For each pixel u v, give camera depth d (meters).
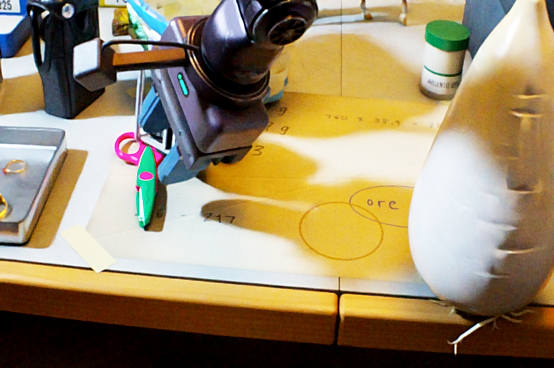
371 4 1.005
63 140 0.684
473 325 0.554
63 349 0.747
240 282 0.578
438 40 0.771
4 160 0.684
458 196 0.483
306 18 0.487
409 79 0.841
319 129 0.750
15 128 0.694
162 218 0.632
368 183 0.682
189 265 0.589
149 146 0.697
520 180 0.462
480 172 0.470
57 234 0.611
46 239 0.605
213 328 0.575
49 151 0.698
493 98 0.457
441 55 0.780
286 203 0.655
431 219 0.504
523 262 0.483
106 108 0.769
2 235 0.591
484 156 0.466
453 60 0.781
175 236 0.615
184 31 0.551
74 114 0.750
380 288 0.576
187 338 1.496
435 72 0.792
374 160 0.711
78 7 0.703
